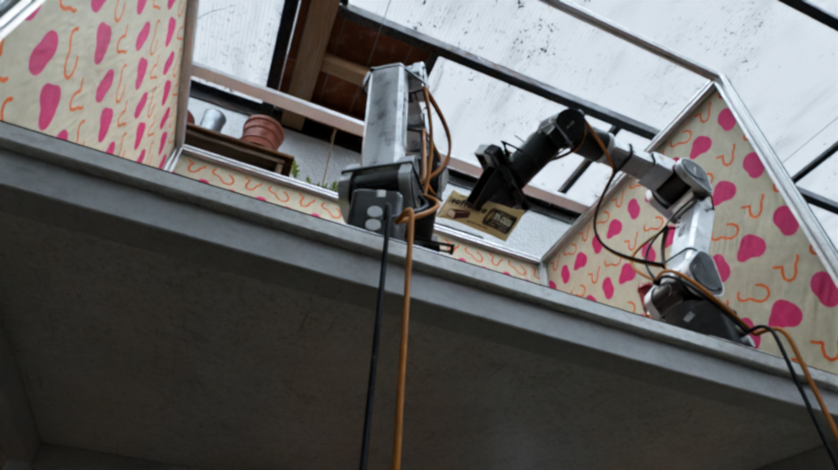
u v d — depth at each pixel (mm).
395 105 736
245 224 474
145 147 1194
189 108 2285
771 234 1026
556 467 911
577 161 2583
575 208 1622
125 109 983
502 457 887
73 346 668
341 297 500
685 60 1227
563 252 1712
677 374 580
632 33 1190
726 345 622
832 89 2237
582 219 1628
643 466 889
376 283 491
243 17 2117
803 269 946
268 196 1530
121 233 445
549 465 905
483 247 1745
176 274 545
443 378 688
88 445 932
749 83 2233
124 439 902
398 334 613
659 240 1312
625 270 1400
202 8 2098
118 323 622
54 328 637
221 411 797
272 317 598
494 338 542
